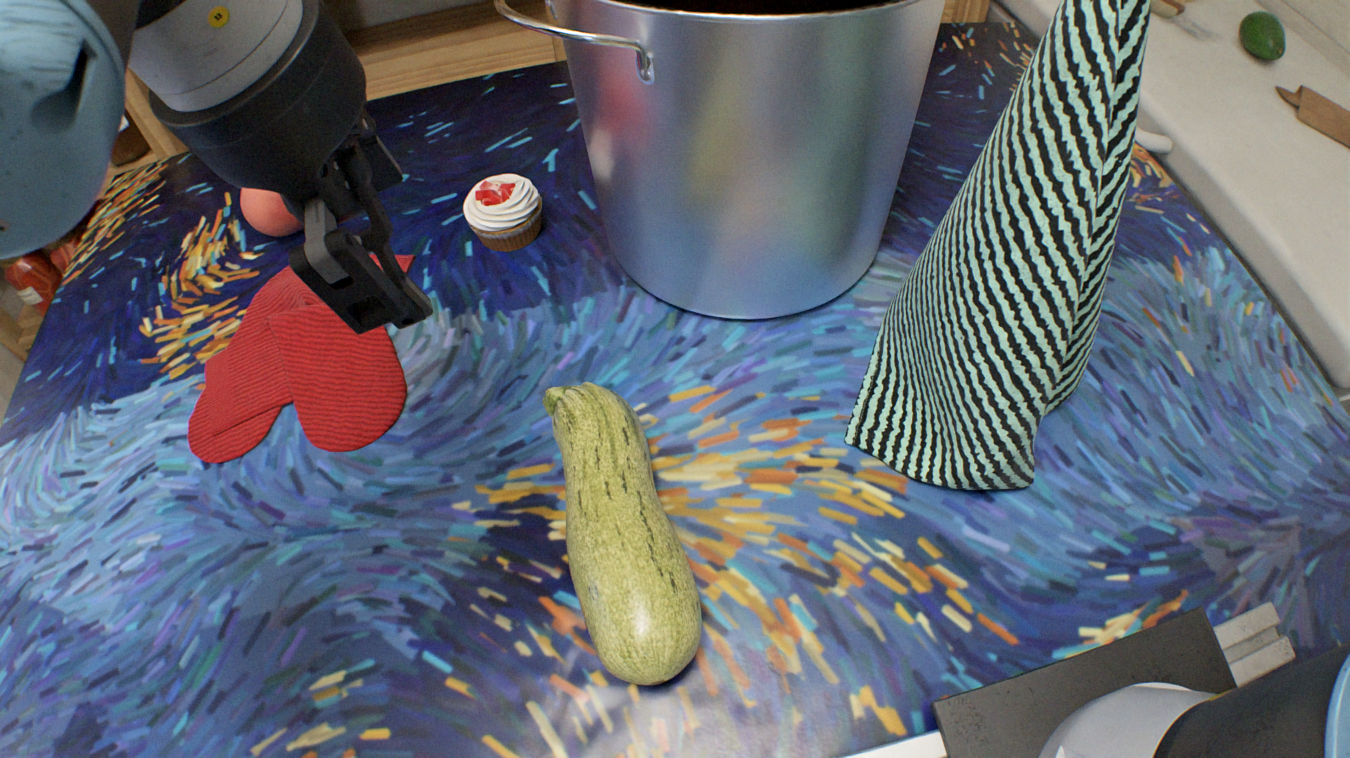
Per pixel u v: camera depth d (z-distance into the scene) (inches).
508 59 36.68
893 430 18.16
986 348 14.45
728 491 17.67
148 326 22.34
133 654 15.30
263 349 20.88
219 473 18.57
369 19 41.13
